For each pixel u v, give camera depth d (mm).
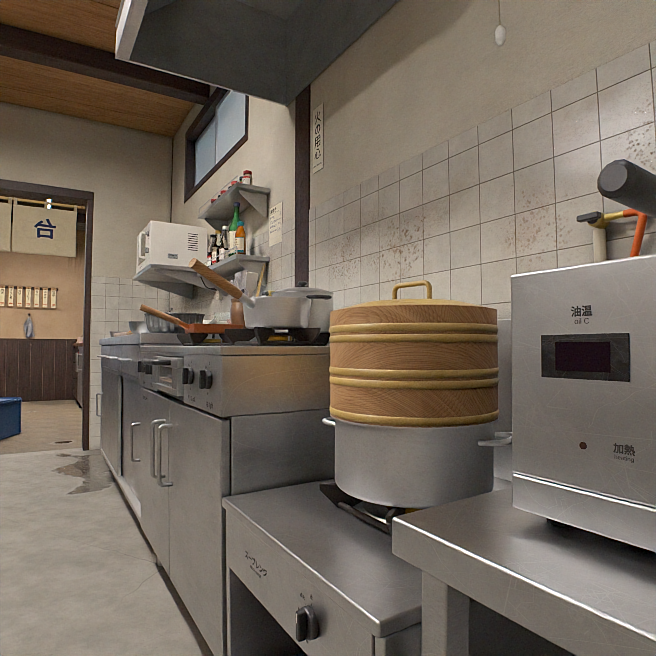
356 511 802
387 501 718
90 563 1656
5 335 6474
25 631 1229
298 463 1021
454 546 406
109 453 2608
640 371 360
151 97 3278
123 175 3714
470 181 1160
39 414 5352
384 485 720
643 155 813
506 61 1072
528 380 446
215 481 957
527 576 347
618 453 372
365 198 1540
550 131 972
